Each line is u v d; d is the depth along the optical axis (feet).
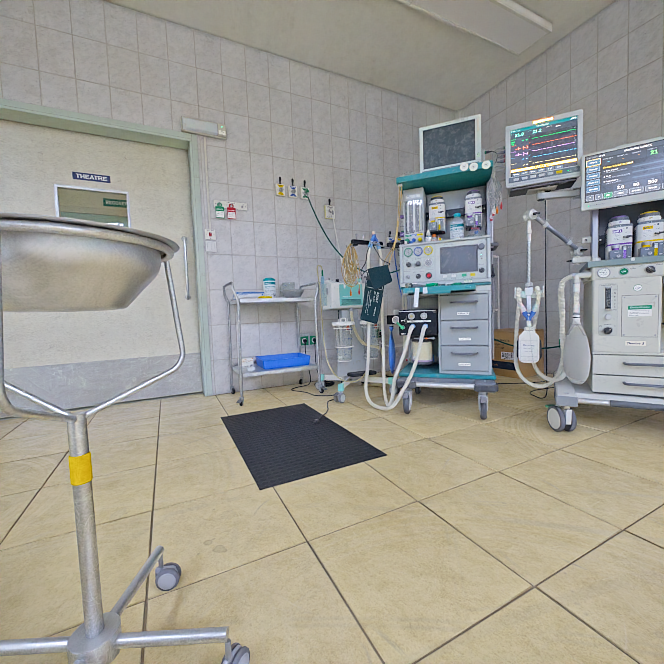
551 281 10.352
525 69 10.675
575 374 5.726
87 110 7.918
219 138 9.212
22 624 2.479
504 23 8.813
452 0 8.094
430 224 7.513
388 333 12.032
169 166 9.196
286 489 4.234
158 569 2.732
